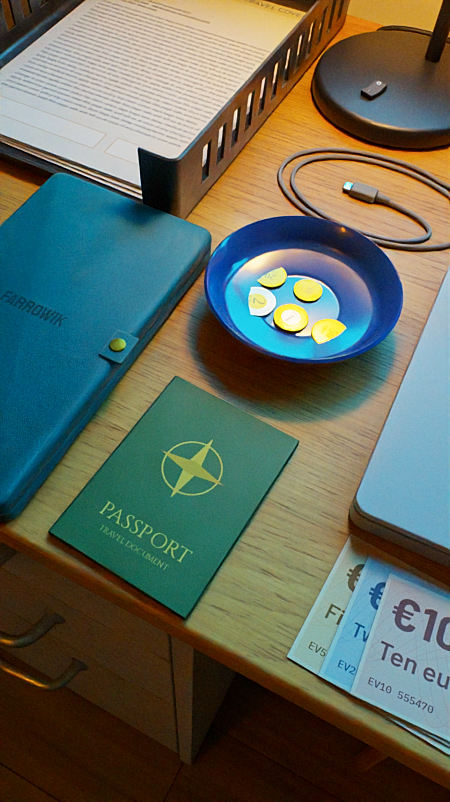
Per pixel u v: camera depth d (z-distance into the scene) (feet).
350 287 1.576
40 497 1.297
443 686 1.128
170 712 2.327
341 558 1.249
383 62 2.021
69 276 1.492
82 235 1.562
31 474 1.243
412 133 1.869
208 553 1.232
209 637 1.167
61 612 1.924
